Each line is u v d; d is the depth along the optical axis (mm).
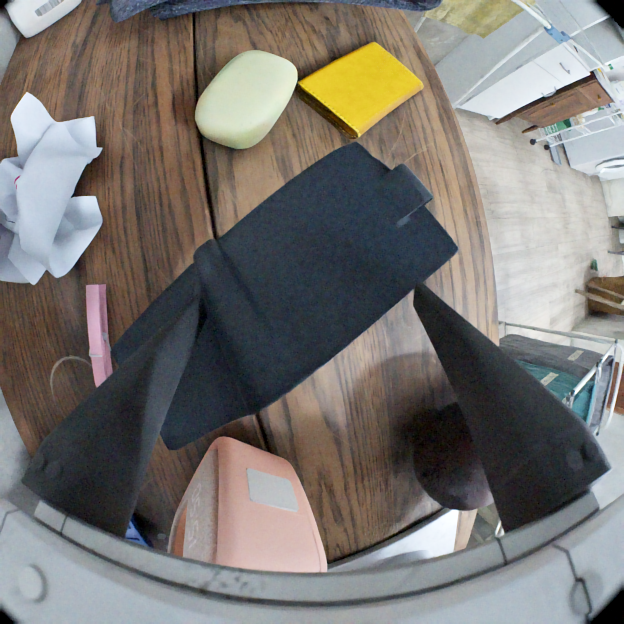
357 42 177
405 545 231
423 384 218
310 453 202
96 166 147
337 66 163
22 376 145
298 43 167
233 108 134
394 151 193
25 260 133
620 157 918
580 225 1528
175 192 164
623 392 1075
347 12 170
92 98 136
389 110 178
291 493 130
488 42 667
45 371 151
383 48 182
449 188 207
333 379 200
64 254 142
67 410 158
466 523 270
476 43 731
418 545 237
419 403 219
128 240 160
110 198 154
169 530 183
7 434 135
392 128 191
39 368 150
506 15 289
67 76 123
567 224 1461
